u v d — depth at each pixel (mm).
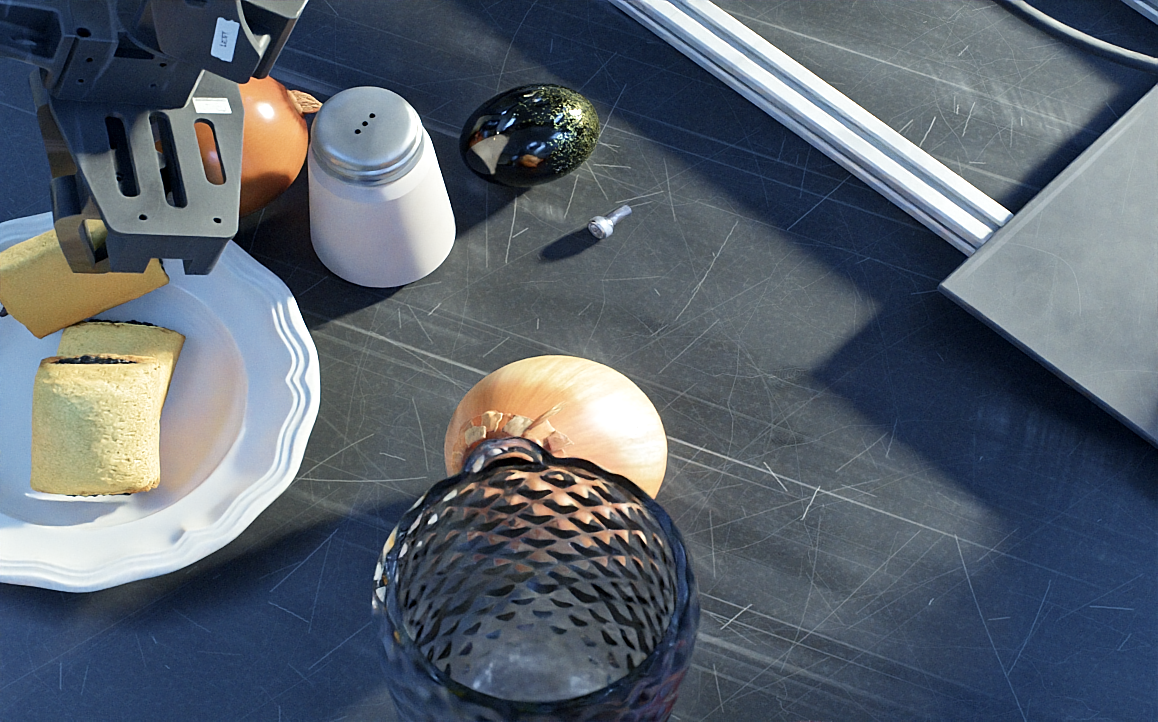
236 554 818
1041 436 843
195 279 834
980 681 804
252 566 817
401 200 791
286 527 823
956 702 801
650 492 769
